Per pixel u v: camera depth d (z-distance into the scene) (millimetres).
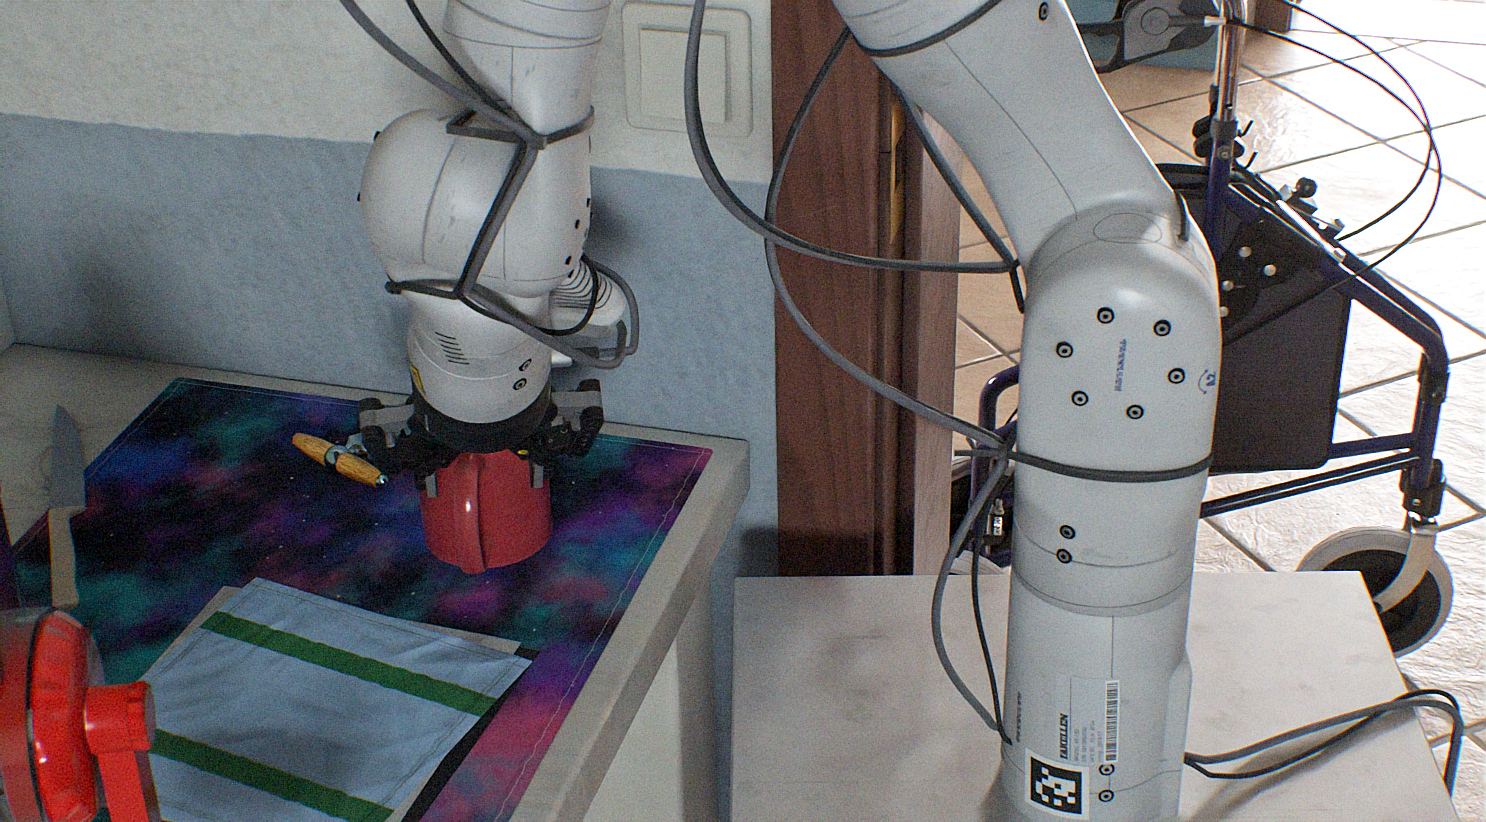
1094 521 1056
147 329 1575
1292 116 4013
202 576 1348
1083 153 1035
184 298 1551
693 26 987
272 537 1383
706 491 1417
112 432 1499
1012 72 985
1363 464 2478
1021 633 1121
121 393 1544
